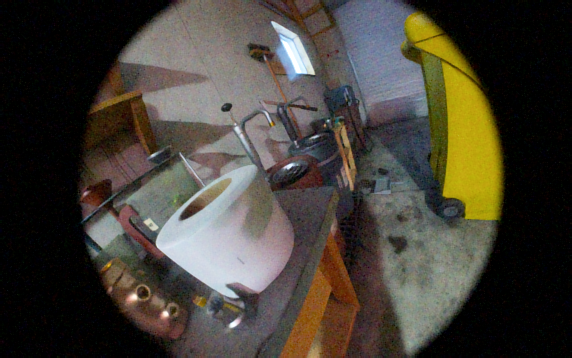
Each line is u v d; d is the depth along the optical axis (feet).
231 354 0.268
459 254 1.742
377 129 9.094
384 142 7.052
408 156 5.086
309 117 5.365
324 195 0.783
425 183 3.605
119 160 1.081
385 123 9.223
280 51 4.199
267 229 0.455
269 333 0.308
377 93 8.359
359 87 8.630
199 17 1.772
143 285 0.316
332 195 0.760
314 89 6.358
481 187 1.651
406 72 6.645
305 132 4.905
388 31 5.660
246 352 0.269
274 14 4.193
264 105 2.774
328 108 7.811
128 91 1.101
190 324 0.383
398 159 5.266
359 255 3.004
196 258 0.329
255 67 3.101
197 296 0.444
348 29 6.630
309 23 7.631
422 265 2.070
